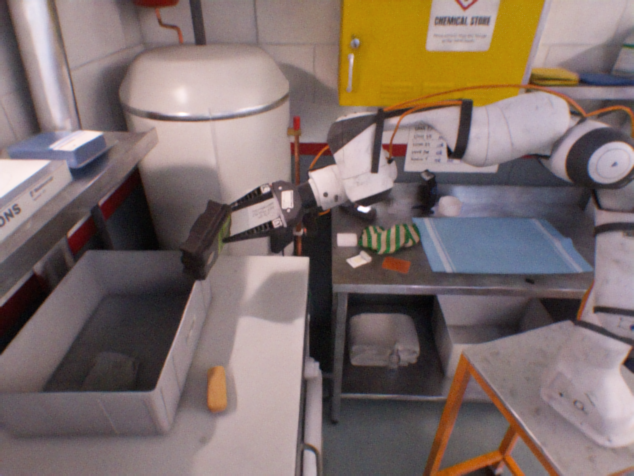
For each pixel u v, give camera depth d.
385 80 1.327
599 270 0.798
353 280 1.409
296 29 1.518
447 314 2.106
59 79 0.912
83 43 1.180
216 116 1.108
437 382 1.847
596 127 0.667
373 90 1.346
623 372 1.053
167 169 1.203
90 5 1.212
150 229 1.659
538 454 0.903
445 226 1.703
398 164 1.811
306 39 1.536
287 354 0.884
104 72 1.294
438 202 1.889
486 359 1.087
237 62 1.132
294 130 1.330
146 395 0.646
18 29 0.851
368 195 0.763
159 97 1.094
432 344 2.035
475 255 1.528
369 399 2.025
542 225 1.709
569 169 0.677
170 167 1.196
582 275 1.434
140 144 0.902
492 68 1.295
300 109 1.687
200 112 1.094
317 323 2.404
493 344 1.131
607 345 0.857
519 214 1.795
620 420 0.881
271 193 0.890
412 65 1.298
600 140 0.635
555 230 1.674
